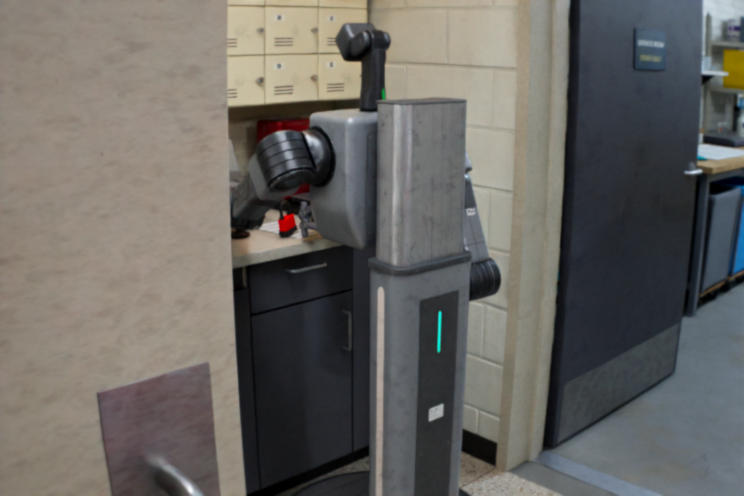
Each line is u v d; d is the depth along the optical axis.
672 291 3.477
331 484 2.276
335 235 1.848
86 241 0.481
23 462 0.470
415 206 1.709
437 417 1.863
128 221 0.499
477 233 1.997
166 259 0.525
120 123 0.482
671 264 3.416
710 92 5.704
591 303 2.974
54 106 0.448
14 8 0.416
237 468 0.598
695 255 4.414
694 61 3.266
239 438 0.595
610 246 2.996
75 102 0.458
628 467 2.834
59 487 0.492
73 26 0.446
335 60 2.864
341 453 2.749
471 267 1.966
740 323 4.352
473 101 2.696
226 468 0.591
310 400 2.602
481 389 2.880
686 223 3.456
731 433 3.044
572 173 2.744
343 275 2.602
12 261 0.447
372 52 1.801
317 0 2.754
